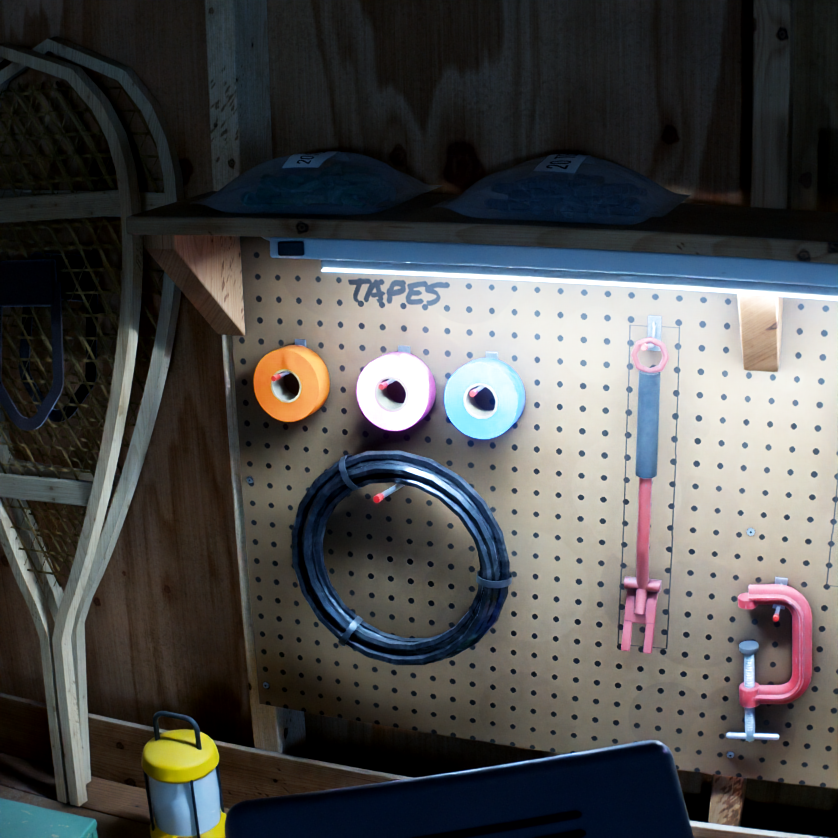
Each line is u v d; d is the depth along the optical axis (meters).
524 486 1.408
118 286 1.529
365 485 1.422
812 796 1.509
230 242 1.409
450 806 0.488
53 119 1.521
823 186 1.291
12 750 1.812
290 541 1.533
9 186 1.630
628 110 1.337
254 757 1.652
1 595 1.855
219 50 1.377
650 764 0.508
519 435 1.392
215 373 1.608
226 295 1.411
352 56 1.421
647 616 1.378
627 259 1.117
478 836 0.483
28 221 1.571
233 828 0.474
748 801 1.541
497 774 0.499
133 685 1.818
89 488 1.585
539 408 1.374
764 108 1.206
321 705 1.593
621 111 1.340
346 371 1.438
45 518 1.778
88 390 1.571
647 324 1.306
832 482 1.289
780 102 1.198
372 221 1.177
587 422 1.361
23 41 1.557
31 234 1.640
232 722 1.775
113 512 1.629
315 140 1.467
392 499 1.468
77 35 1.528
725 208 1.225
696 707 1.420
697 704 1.418
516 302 1.347
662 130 1.332
